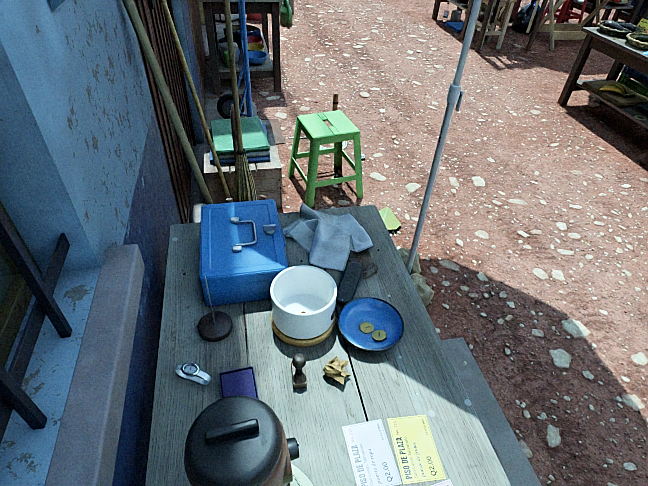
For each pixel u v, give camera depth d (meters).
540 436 1.494
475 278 2.061
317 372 0.797
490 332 1.821
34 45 0.492
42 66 0.507
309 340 0.831
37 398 0.490
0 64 0.442
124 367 0.557
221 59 3.565
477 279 2.053
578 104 3.672
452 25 5.215
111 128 0.765
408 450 0.696
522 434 1.495
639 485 1.384
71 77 0.596
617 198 2.618
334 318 0.875
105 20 0.798
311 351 0.830
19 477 0.428
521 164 2.871
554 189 2.663
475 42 4.857
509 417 1.538
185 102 2.664
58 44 0.563
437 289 1.991
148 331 0.881
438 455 0.692
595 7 5.217
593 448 1.470
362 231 1.081
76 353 0.535
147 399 0.816
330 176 2.676
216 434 0.375
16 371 0.443
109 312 0.586
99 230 0.650
